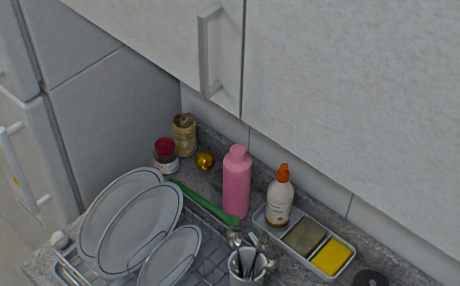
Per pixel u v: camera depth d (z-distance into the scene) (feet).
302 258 4.371
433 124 1.885
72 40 4.002
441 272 4.012
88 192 5.093
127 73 4.643
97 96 4.511
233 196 4.462
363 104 2.054
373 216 4.178
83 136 4.636
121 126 4.954
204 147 5.205
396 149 2.070
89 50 4.179
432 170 2.007
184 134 4.885
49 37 3.832
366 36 1.867
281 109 2.404
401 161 2.088
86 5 3.066
